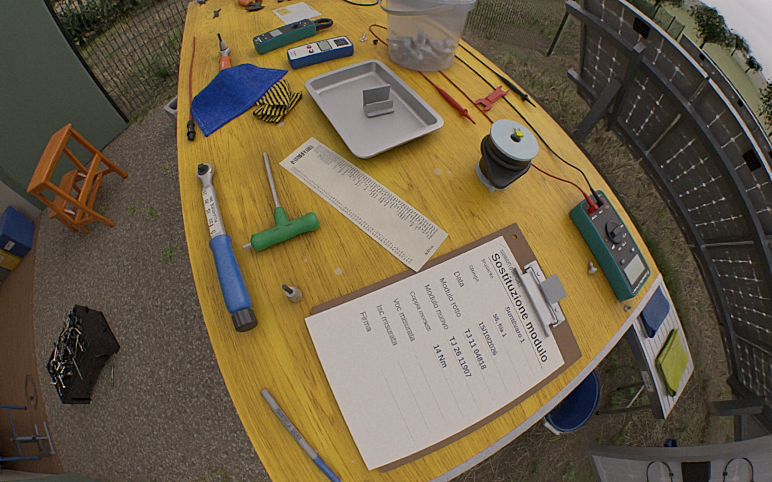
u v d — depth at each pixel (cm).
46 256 120.2
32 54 53.7
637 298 34.1
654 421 83.6
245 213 39.6
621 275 32.2
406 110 47.6
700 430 69.1
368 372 31.1
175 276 119.0
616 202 41.5
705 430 66.9
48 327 99.7
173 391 97.2
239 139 45.5
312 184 41.4
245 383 30.4
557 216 39.9
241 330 30.7
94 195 123.6
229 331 32.9
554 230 38.9
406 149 44.2
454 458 26.9
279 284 35.5
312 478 25.8
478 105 49.4
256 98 48.9
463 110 46.4
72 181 112.0
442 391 30.1
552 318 32.6
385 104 46.1
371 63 50.3
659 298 64.0
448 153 44.1
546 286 33.8
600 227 35.5
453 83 51.5
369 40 58.9
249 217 39.3
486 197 40.9
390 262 36.8
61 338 78.3
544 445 89.2
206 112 48.0
